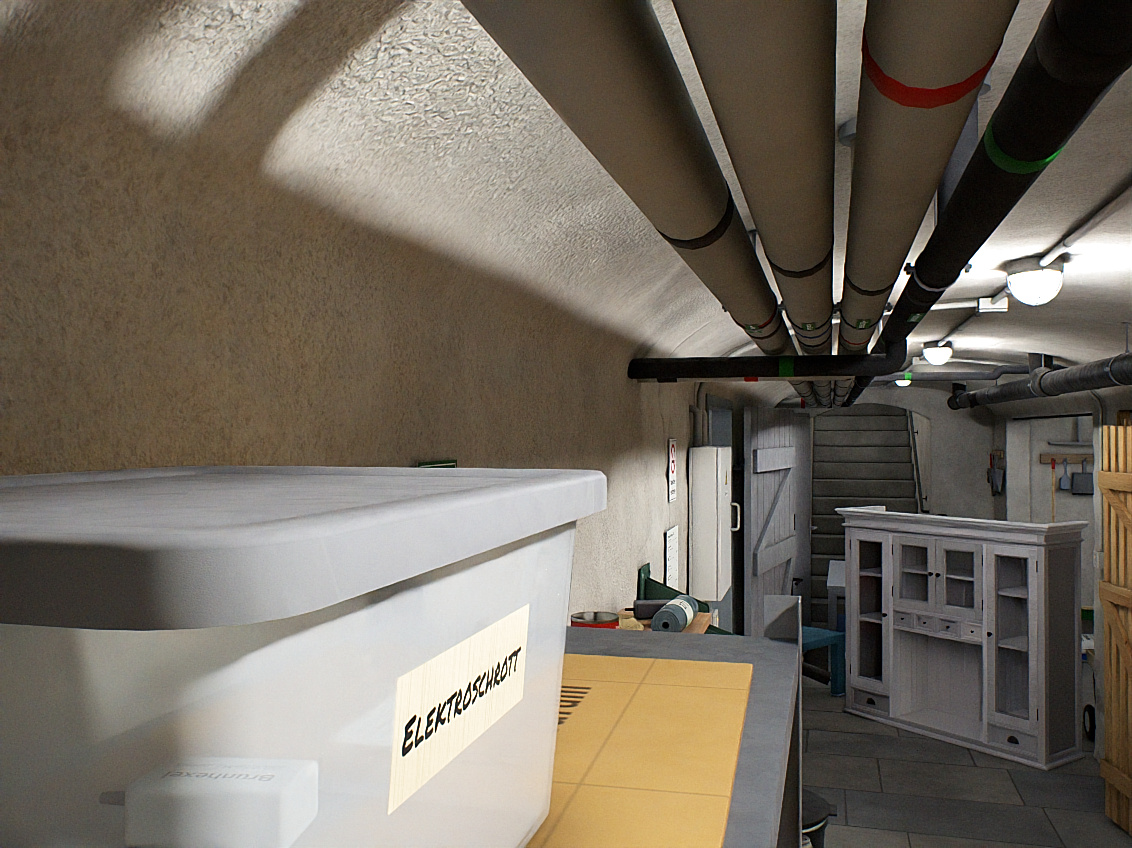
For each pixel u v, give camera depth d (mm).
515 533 343
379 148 854
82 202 617
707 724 635
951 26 446
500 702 384
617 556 2185
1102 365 3600
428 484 442
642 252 1607
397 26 709
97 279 634
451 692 330
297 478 496
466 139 930
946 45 468
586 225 1335
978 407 9134
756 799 525
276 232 832
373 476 518
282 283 852
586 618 1555
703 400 3665
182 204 715
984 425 9123
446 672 325
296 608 204
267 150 755
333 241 922
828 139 681
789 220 843
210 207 742
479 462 1327
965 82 526
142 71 608
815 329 1736
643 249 1590
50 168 593
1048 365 4850
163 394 703
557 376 1727
